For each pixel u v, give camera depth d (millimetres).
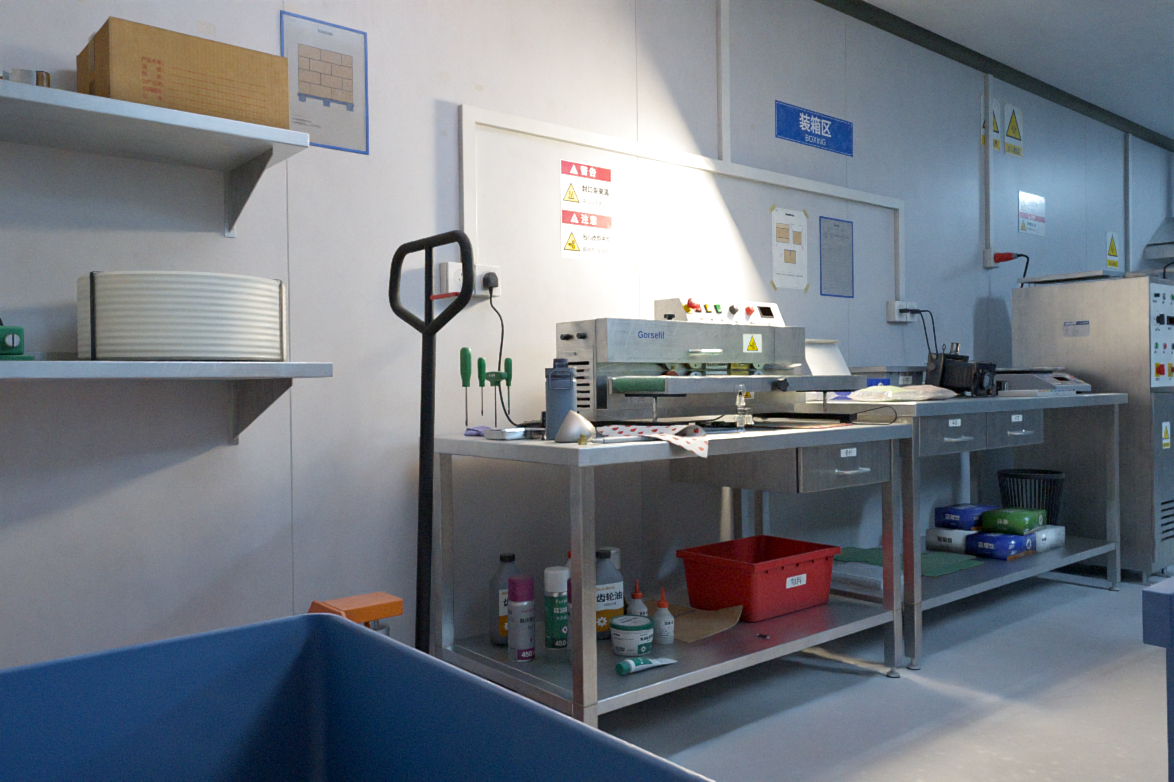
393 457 2355
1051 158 4862
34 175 1844
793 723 2293
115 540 1935
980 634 3071
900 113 3915
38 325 1847
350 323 2280
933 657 2823
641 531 2922
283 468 2169
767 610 2525
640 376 2415
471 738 185
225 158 1964
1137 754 2089
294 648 237
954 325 4203
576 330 2434
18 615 1823
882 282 3822
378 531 2327
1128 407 3793
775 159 3368
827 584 2699
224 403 2081
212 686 224
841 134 3636
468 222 2476
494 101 2563
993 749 2122
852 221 3684
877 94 3803
